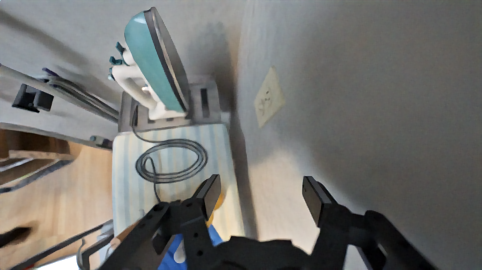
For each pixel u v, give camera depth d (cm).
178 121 40.1
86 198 95.7
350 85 8.4
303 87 13.3
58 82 27.8
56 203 88.8
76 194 94.4
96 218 93.8
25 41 21.4
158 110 35.8
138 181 33.5
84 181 98.5
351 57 7.9
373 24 6.1
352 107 8.5
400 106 5.8
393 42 5.4
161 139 37.3
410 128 5.4
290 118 16.6
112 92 44.3
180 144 38.0
